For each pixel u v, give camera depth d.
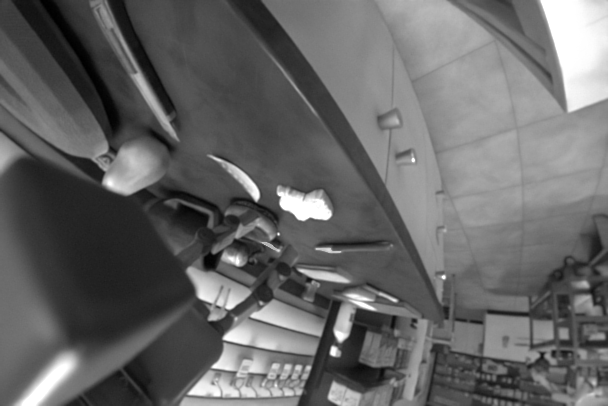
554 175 0.722
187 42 0.113
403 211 0.323
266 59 0.110
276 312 0.746
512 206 1.021
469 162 0.945
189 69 0.133
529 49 0.089
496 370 2.346
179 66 0.132
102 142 0.216
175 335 0.071
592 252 0.753
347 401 0.724
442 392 3.558
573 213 0.798
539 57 0.080
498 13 0.118
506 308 2.557
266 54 0.107
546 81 0.087
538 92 0.523
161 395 0.053
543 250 1.172
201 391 0.494
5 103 0.178
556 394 0.863
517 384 2.611
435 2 0.489
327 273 0.434
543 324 2.084
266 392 0.656
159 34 0.112
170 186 0.385
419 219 0.422
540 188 0.823
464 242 1.553
